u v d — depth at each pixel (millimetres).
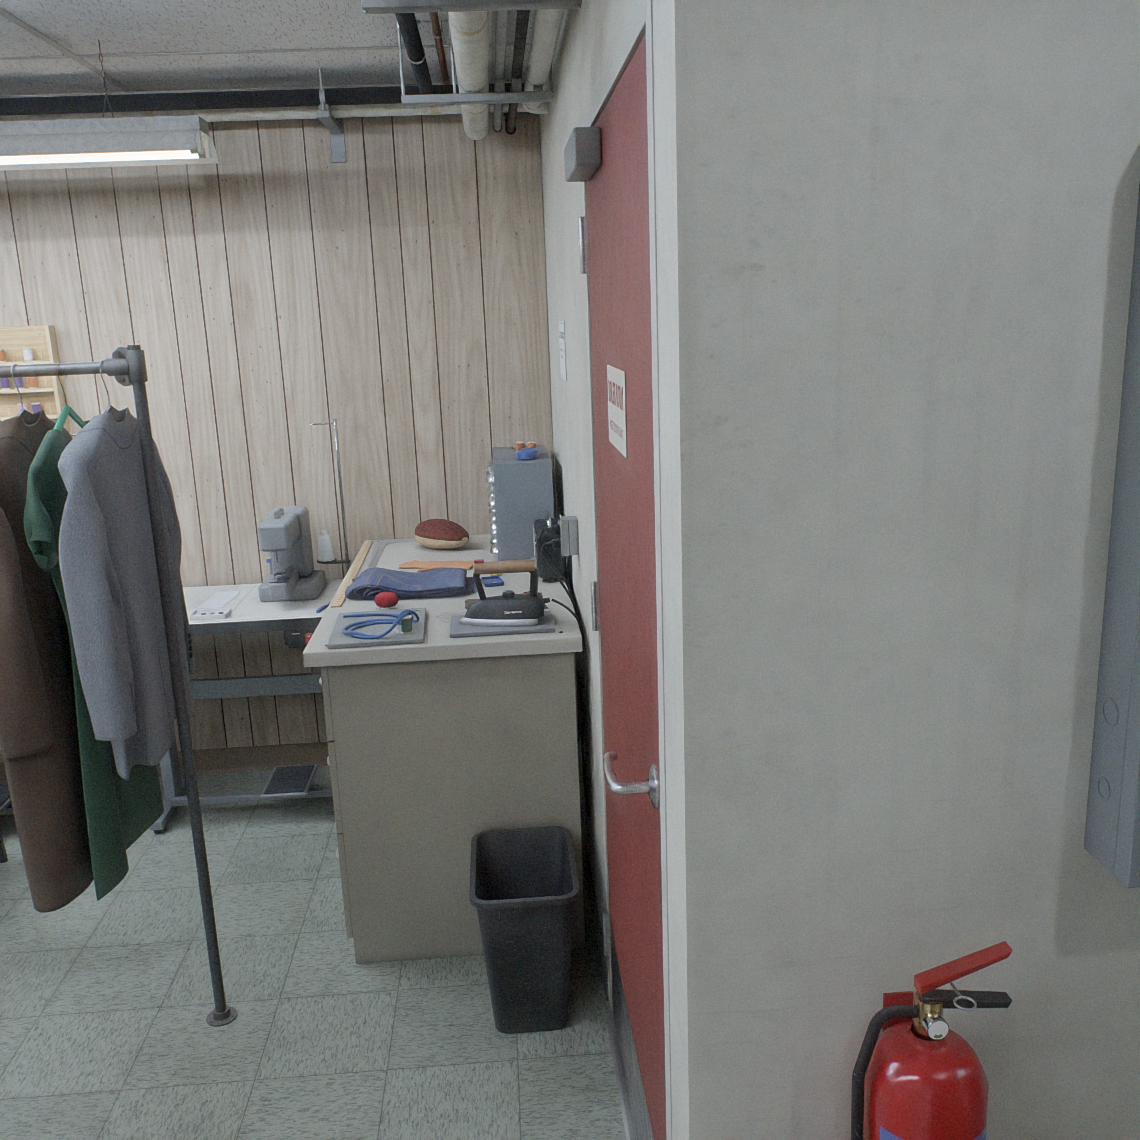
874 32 1134
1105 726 1312
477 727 2777
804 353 1209
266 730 4181
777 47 1132
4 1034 2682
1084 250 1202
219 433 3903
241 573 4029
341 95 3386
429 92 3308
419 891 2877
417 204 3760
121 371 2314
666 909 1536
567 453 3205
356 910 2878
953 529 1269
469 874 2874
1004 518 1270
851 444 1237
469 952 2929
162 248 3742
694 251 1175
